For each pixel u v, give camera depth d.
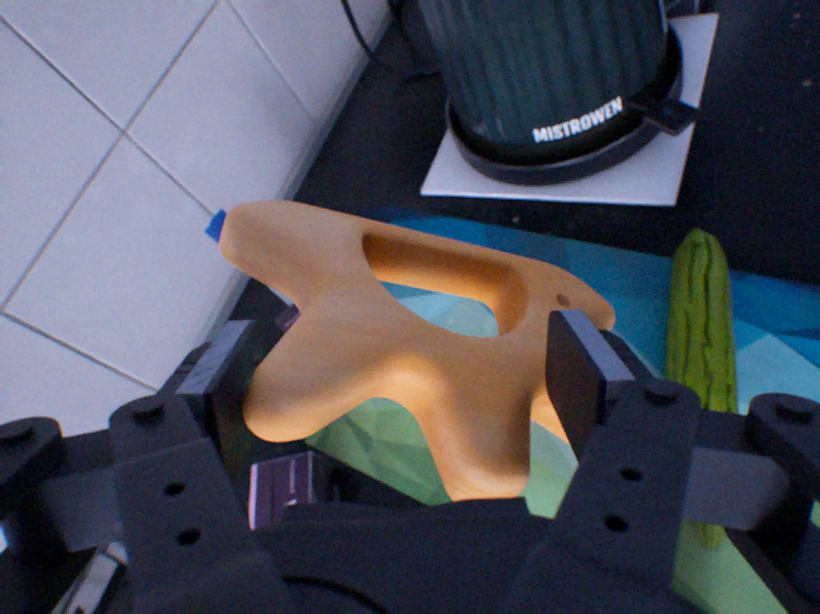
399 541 0.066
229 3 0.492
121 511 0.064
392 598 0.059
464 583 0.061
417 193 0.517
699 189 0.409
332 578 0.062
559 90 0.392
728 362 0.312
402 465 0.393
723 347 0.314
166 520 0.062
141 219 0.455
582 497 0.064
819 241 0.358
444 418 0.126
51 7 0.375
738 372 0.338
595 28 0.363
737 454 0.087
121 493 0.066
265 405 0.108
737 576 0.291
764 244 0.371
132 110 0.434
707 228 0.392
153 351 0.483
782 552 0.087
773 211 0.379
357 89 0.631
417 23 0.647
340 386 0.115
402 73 0.602
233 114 0.514
